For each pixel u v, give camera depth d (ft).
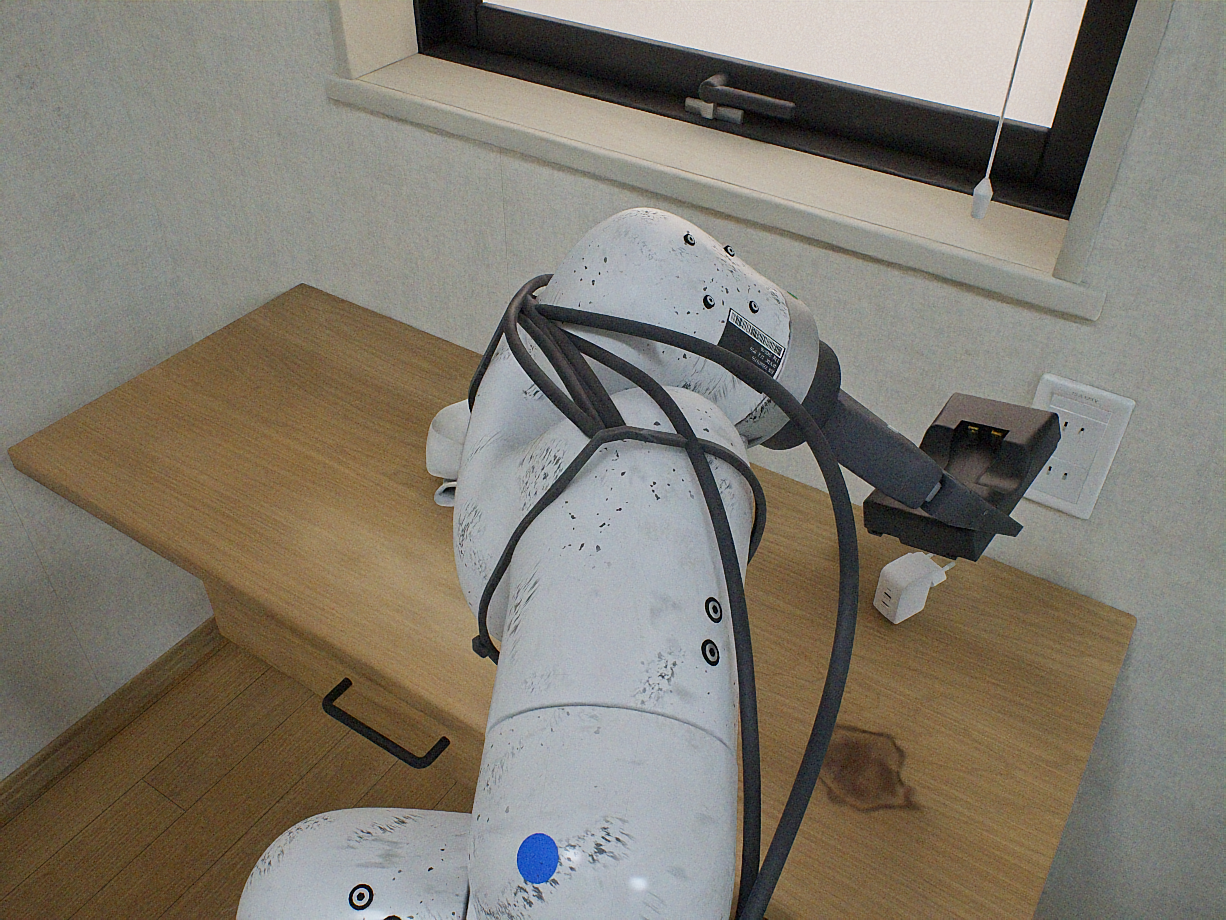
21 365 4.324
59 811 5.095
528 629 1.057
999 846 2.374
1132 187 2.336
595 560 1.066
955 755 2.559
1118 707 3.140
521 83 3.470
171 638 5.619
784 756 2.551
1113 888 3.567
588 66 3.462
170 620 5.565
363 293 4.097
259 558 3.047
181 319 4.925
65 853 4.927
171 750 5.371
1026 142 2.821
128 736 5.433
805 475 3.333
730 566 1.079
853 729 2.611
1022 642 2.840
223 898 4.768
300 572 3.006
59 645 5.004
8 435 4.388
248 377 3.746
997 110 2.859
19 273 4.176
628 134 3.154
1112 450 2.676
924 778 2.508
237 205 4.246
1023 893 2.288
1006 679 2.742
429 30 3.663
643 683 0.985
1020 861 2.346
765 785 2.487
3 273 4.121
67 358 4.492
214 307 4.767
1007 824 2.417
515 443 1.385
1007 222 2.740
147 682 5.562
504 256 3.553
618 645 1.005
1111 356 2.571
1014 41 2.742
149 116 4.251
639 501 1.101
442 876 1.151
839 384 1.563
